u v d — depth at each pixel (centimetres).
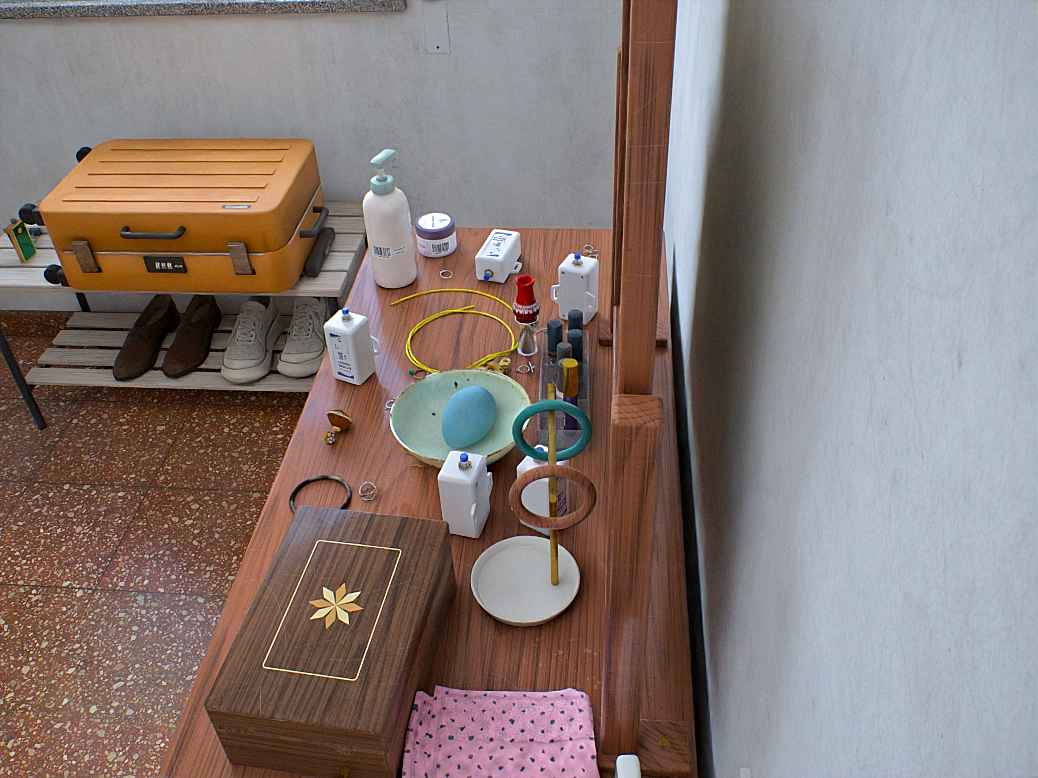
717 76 93.8
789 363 53.4
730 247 80.6
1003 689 23.9
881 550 34.8
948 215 28.8
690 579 108.5
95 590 200.2
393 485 109.0
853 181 40.2
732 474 75.7
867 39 38.5
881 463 35.1
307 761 79.9
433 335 131.4
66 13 209.0
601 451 112.0
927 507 30.0
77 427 241.7
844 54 42.3
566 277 128.0
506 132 221.5
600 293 137.8
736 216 77.3
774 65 60.7
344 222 225.7
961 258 27.6
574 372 107.5
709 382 94.3
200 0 206.1
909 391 32.1
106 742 172.4
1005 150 24.7
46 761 169.8
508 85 214.2
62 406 248.6
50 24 214.3
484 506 101.9
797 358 51.2
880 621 34.7
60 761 169.7
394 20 207.0
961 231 27.7
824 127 46.0
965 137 27.5
